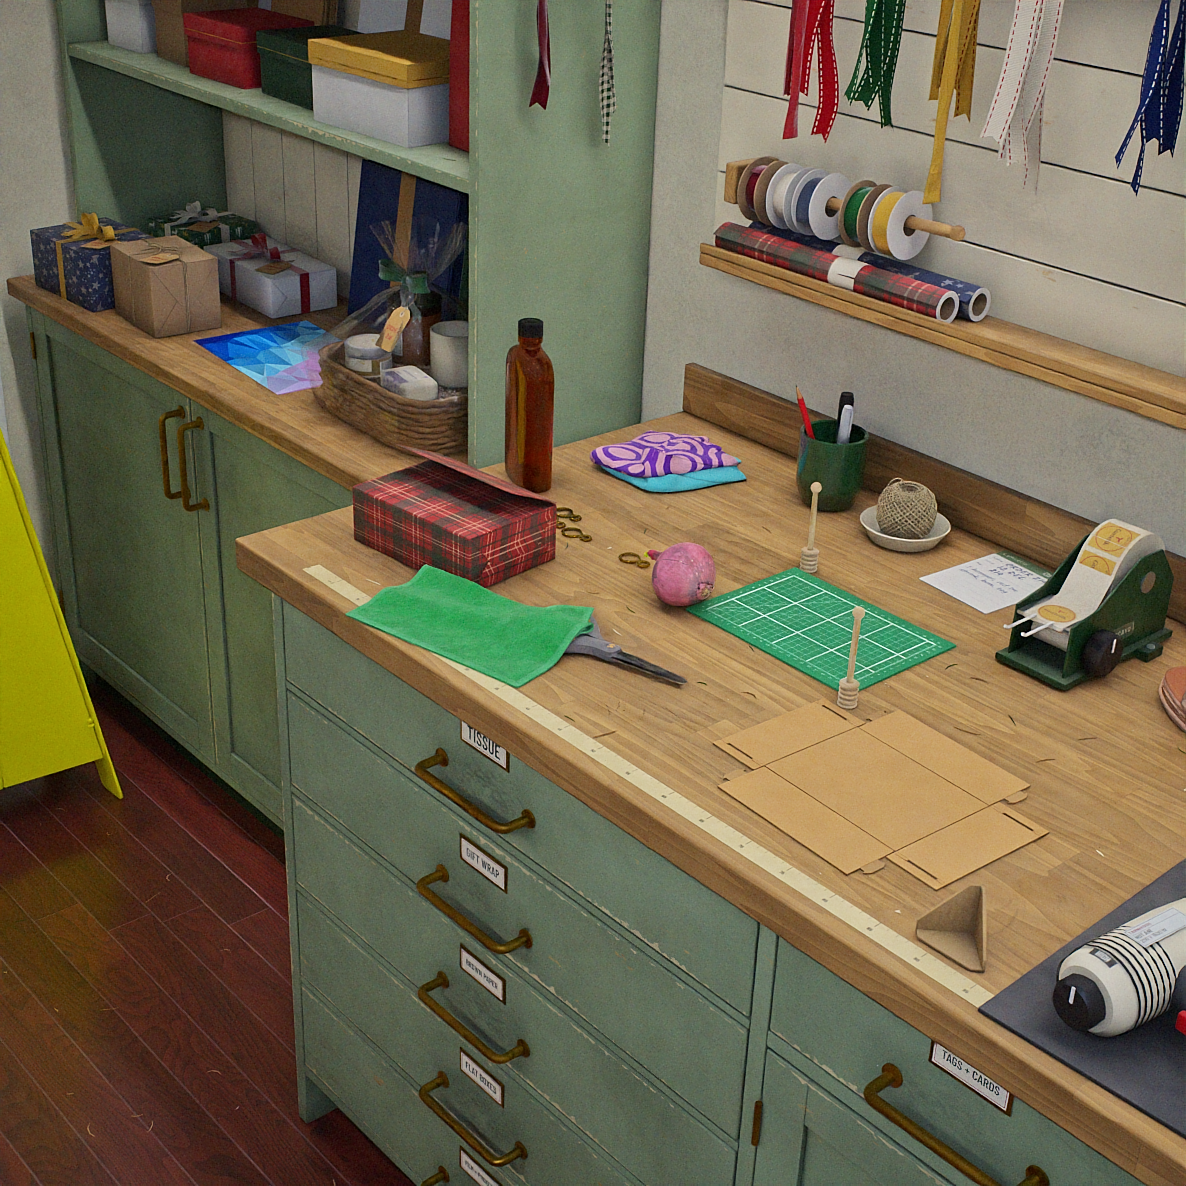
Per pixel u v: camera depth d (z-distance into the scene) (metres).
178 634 3.071
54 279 3.055
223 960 2.781
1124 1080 1.291
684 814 1.587
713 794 1.619
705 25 2.302
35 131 3.126
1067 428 2.040
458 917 1.900
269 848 3.056
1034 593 1.853
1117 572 1.838
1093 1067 1.302
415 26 2.680
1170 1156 1.232
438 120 2.439
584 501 2.208
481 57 2.184
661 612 1.943
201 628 2.976
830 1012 1.526
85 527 3.257
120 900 2.908
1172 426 1.934
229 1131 2.450
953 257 2.072
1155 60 1.718
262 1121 2.470
